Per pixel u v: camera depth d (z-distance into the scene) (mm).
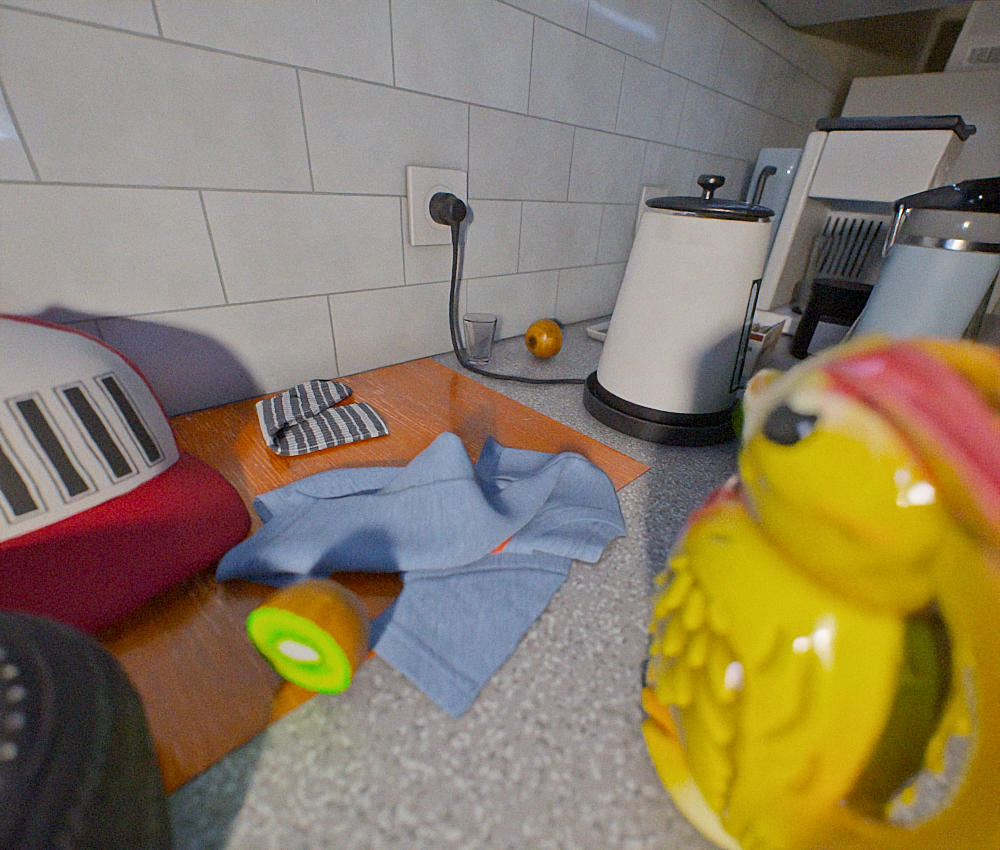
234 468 378
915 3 814
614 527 342
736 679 142
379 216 512
